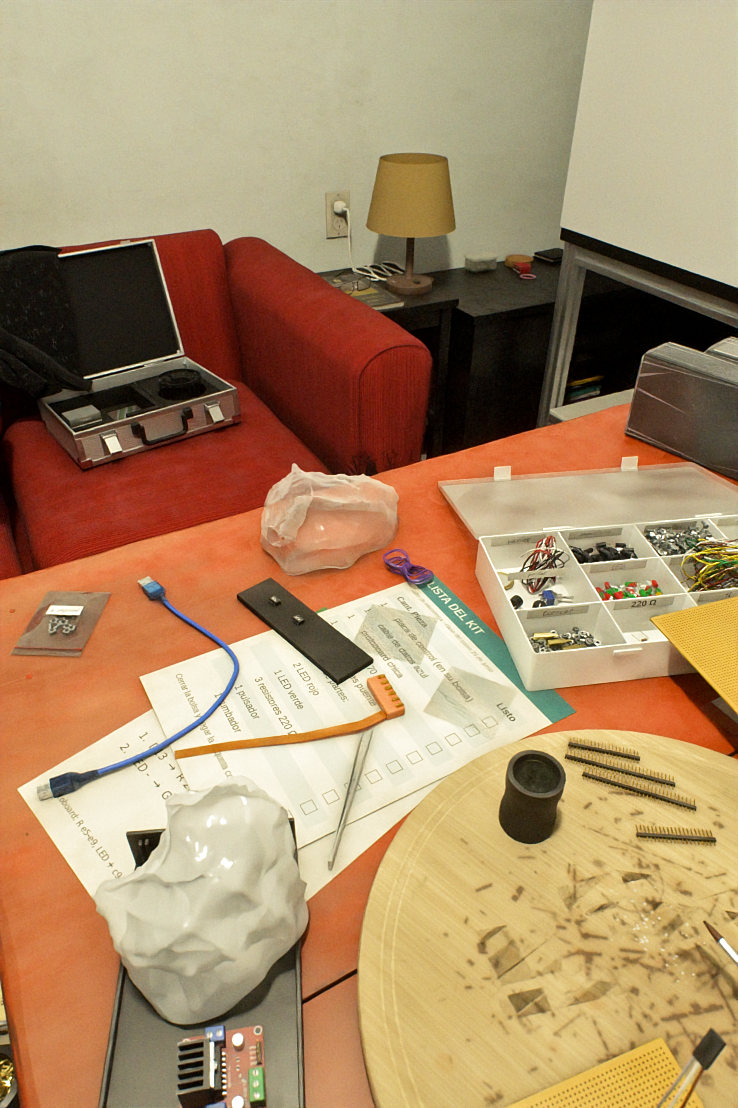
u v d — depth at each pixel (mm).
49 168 1758
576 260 1929
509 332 2148
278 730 585
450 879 468
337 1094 393
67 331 1649
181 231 1970
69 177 1786
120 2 1653
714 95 1457
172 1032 413
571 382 2488
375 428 1489
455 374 2229
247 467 1546
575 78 2259
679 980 420
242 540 791
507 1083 380
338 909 473
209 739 577
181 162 1882
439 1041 395
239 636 673
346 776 551
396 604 708
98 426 1492
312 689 620
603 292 2220
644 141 1628
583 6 2149
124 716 598
